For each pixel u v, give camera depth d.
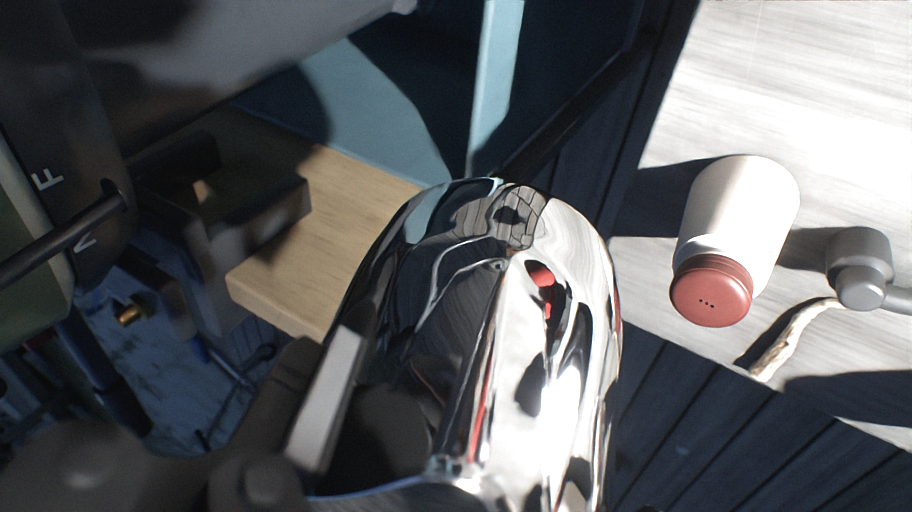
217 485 0.063
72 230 0.300
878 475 1.345
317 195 0.614
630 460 1.854
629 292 0.425
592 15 0.713
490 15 0.460
